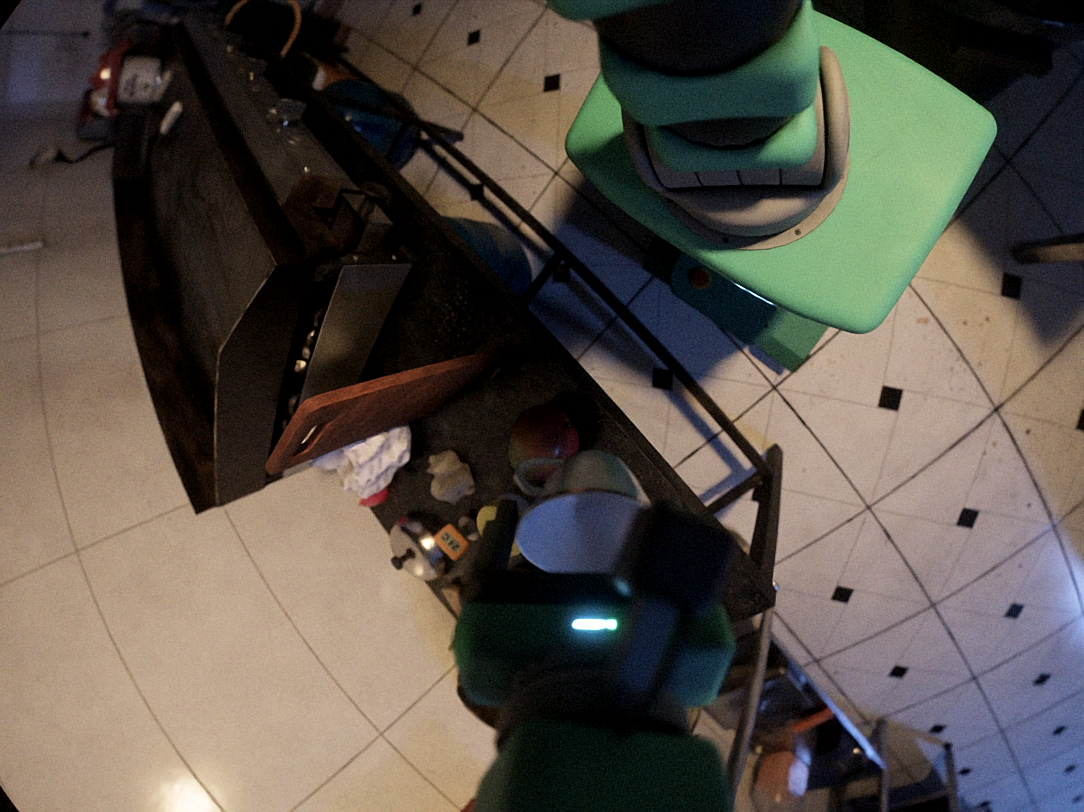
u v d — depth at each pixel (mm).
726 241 346
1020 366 661
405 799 574
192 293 690
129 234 872
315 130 751
